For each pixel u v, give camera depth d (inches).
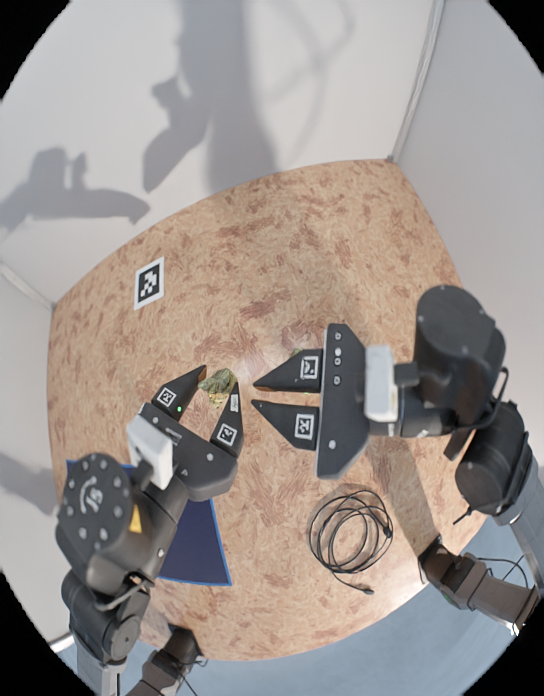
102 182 12.81
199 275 18.23
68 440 14.24
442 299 4.60
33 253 11.15
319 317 16.90
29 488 7.56
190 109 12.32
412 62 10.25
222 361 16.25
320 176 21.05
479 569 5.12
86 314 17.97
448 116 11.07
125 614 2.24
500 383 13.08
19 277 10.82
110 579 2.31
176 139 13.98
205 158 16.89
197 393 15.67
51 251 13.29
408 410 5.72
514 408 3.21
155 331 17.05
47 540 6.99
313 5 6.81
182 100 11.34
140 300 17.91
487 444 3.43
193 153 15.91
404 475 13.48
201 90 11.34
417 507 12.62
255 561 12.31
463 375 3.71
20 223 7.39
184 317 17.27
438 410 5.18
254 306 17.29
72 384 15.89
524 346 9.44
